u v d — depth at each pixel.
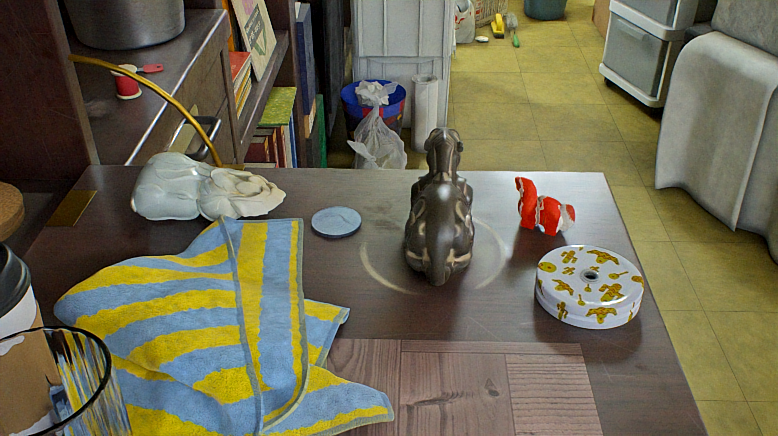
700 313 1.880
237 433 0.392
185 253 0.535
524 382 0.438
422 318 0.485
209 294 0.456
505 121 2.755
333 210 0.585
